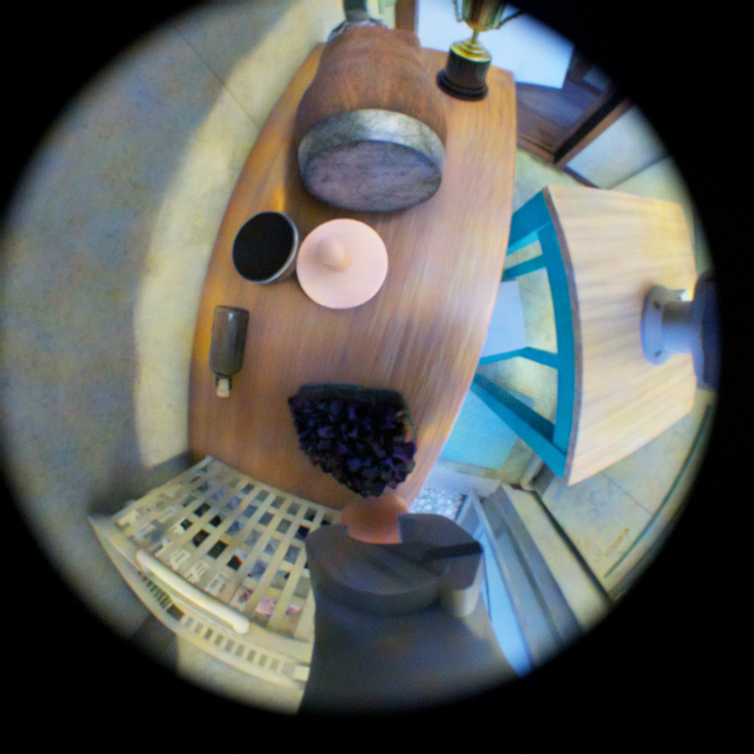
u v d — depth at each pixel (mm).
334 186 163
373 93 93
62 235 78
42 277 72
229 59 118
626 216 134
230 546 157
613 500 396
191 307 261
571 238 158
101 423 147
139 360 194
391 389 237
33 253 59
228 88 146
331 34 131
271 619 96
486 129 186
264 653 170
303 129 123
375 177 148
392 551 76
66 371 106
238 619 75
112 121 70
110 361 155
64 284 92
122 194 115
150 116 96
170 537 134
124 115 75
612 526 343
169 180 156
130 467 187
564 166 716
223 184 230
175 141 136
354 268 209
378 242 204
